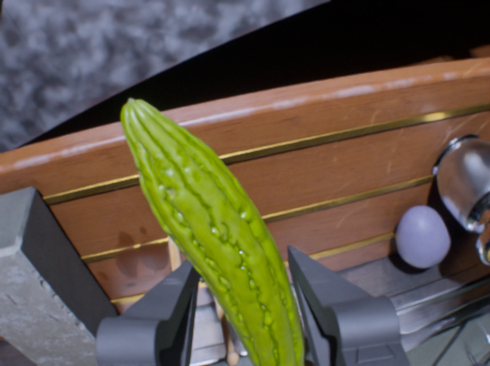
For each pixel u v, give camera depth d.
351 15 0.961
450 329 0.513
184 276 0.169
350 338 0.120
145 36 0.415
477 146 0.347
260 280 0.165
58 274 0.304
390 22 0.924
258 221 0.161
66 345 0.339
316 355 0.156
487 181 0.324
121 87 0.449
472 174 0.335
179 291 0.157
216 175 0.146
